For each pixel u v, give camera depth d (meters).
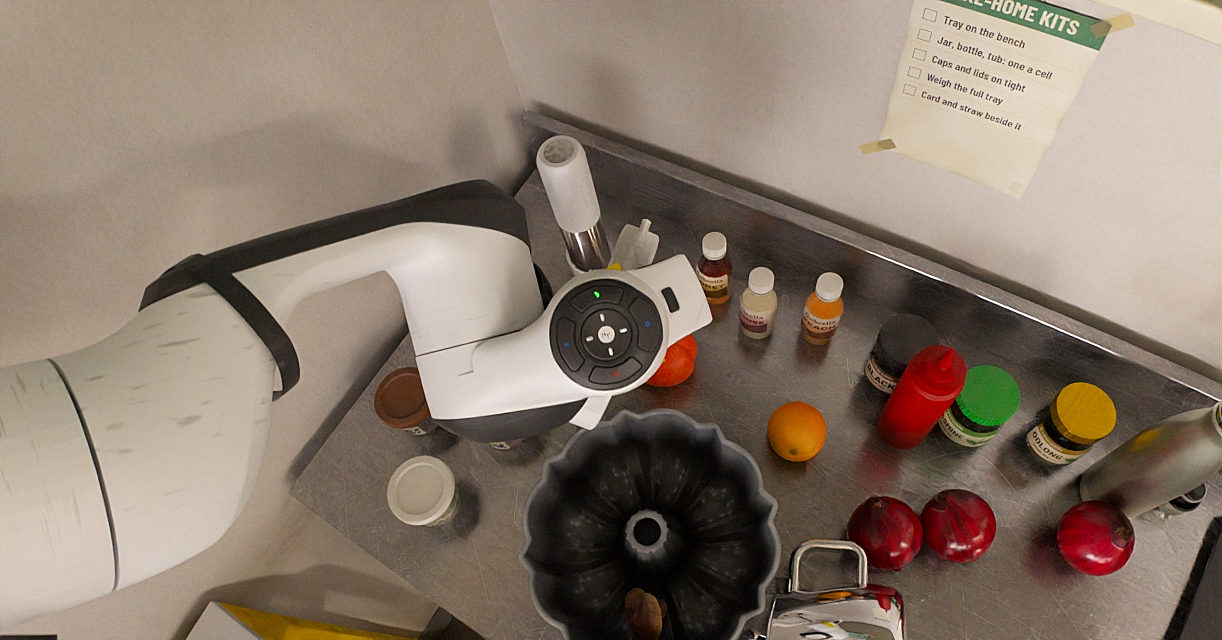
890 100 0.644
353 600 1.175
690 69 0.761
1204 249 0.570
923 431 0.722
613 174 0.953
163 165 0.582
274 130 0.668
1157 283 0.634
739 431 0.817
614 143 0.919
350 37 0.699
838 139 0.727
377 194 0.831
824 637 0.595
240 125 0.633
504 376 0.437
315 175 0.737
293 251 0.363
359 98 0.744
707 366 0.861
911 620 0.696
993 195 0.670
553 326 0.413
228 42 0.586
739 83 0.738
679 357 0.797
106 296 0.583
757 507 0.717
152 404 0.280
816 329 0.813
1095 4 0.463
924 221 0.756
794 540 0.751
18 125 0.462
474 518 0.815
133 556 0.272
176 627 0.820
